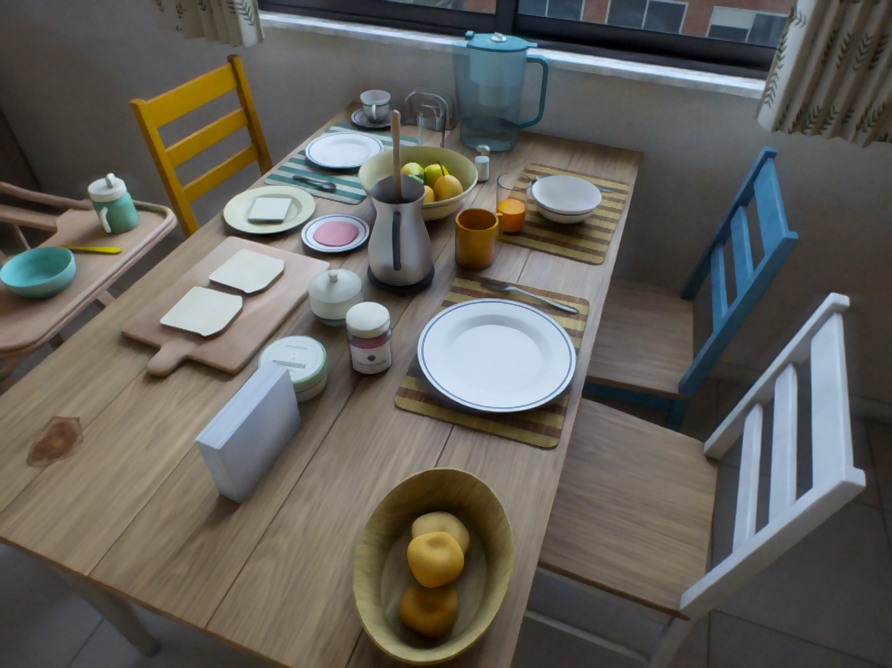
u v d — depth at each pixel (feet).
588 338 3.368
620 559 3.417
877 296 5.269
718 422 6.044
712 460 3.928
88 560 2.366
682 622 3.257
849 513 5.308
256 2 5.082
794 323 5.736
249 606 2.251
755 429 3.348
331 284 3.263
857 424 6.055
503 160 4.905
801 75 3.935
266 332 3.277
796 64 3.852
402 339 3.333
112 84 6.786
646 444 4.014
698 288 5.027
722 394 6.321
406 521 2.468
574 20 4.917
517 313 3.411
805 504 2.367
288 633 2.183
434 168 4.223
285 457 2.745
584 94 5.027
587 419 4.162
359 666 2.106
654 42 4.793
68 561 2.361
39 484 2.612
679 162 5.119
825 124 4.063
